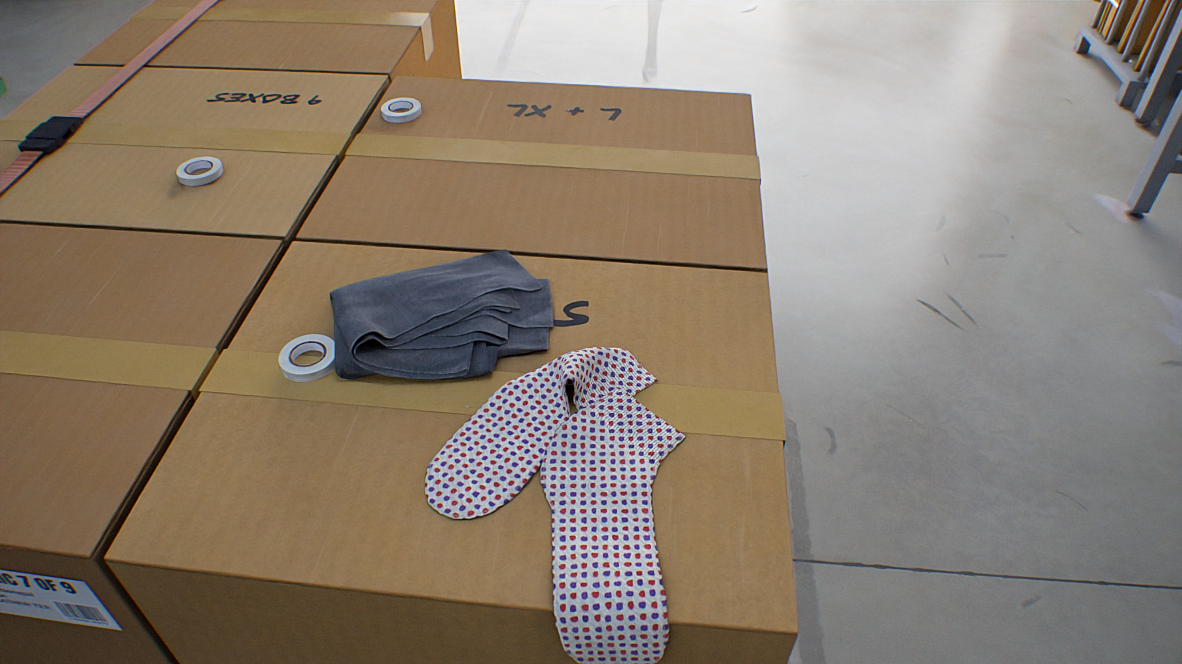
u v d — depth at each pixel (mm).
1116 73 2620
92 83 1055
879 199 2175
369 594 526
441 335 678
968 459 1531
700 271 763
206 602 561
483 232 807
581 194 857
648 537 550
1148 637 1262
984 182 2244
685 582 527
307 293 738
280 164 901
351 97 1017
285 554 540
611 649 519
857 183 2232
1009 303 1865
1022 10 3192
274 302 729
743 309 724
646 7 3146
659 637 511
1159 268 1967
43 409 633
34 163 907
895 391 1660
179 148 928
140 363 671
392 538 551
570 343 691
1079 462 1524
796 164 2302
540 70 2732
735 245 793
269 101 1010
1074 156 2356
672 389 652
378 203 844
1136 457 1532
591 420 622
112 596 573
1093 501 1458
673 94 1024
